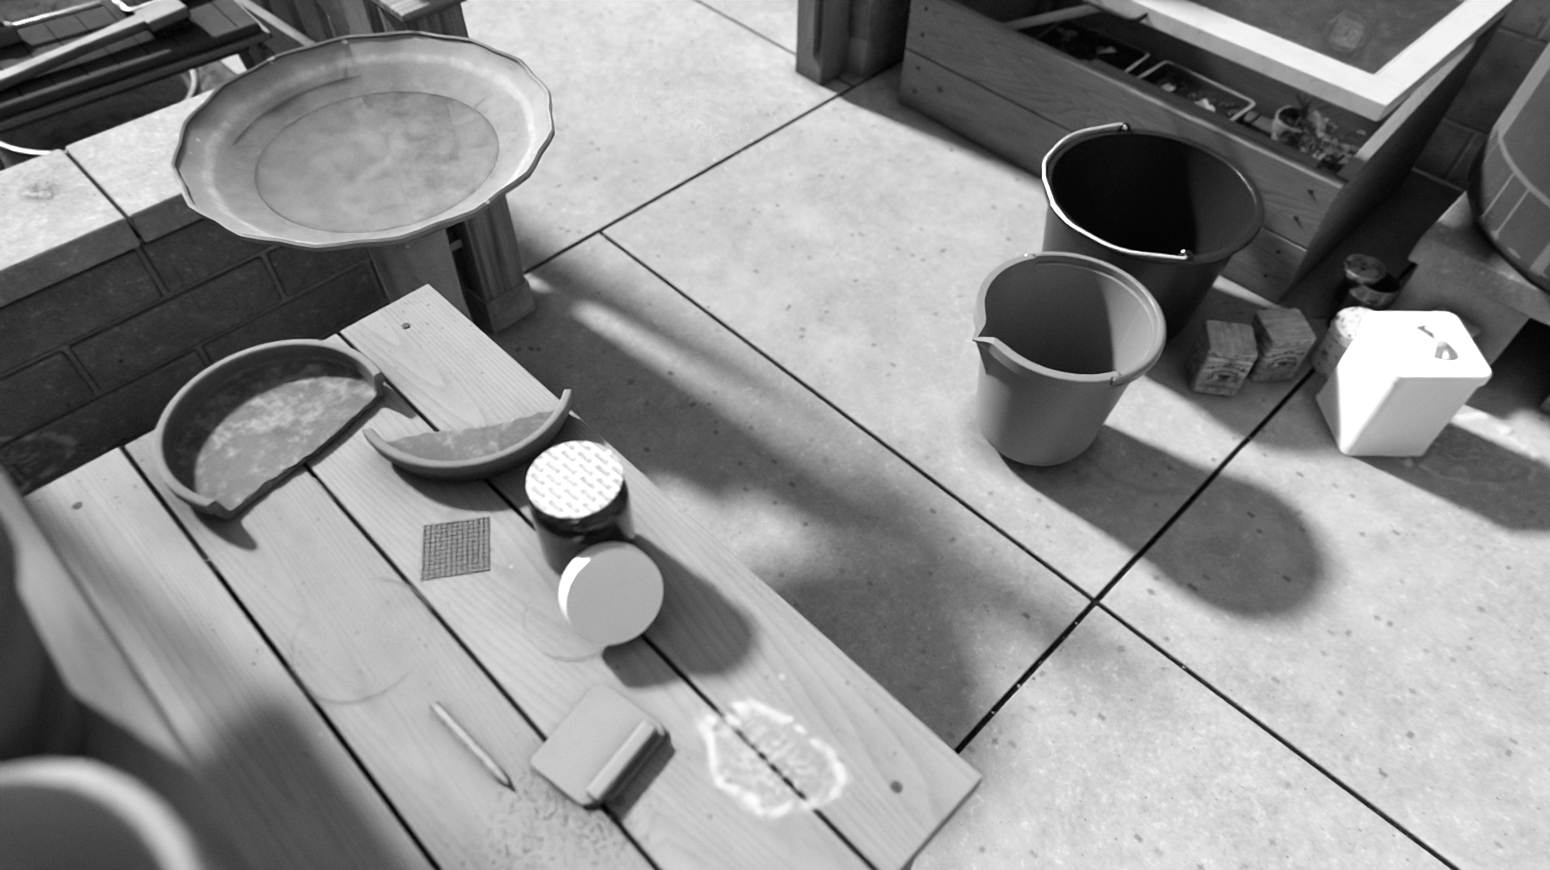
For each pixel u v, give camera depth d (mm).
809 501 1692
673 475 1723
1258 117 2381
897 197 2213
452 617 739
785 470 1733
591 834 642
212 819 411
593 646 726
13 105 1576
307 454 825
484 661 717
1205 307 2001
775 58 2565
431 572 763
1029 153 2241
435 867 714
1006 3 2500
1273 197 1890
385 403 869
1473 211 1759
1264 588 1596
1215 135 1906
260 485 805
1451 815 1377
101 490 808
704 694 704
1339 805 1382
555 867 630
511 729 686
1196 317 1983
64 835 301
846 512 1678
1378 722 1458
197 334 1612
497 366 899
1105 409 1584
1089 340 1720
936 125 2387
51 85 1608
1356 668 1511
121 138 1540
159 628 731
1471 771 1416
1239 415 1824
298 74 1414
